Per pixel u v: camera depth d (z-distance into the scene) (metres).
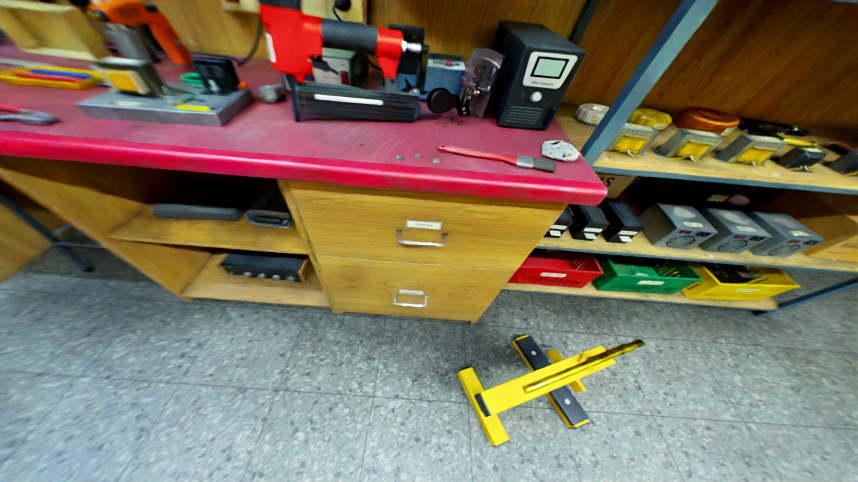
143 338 0.976
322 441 0.808
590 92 0.852
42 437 0.768
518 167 0.477
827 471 0.847
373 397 0.898
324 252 0.695
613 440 0.863
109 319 1.015
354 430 0.832
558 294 1.165
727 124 0.720
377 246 0.661
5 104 0.477
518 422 0.878
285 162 0.436
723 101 0.853
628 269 1.252
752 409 0.958
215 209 0.807
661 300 1.161
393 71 0.492
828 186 0.641
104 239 0.746
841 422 0.949
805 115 0.874
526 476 0.786
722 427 0.911
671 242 0.883
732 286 1.074
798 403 0.984
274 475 0.748
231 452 0.775
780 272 1.129
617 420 0.903
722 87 0.821
